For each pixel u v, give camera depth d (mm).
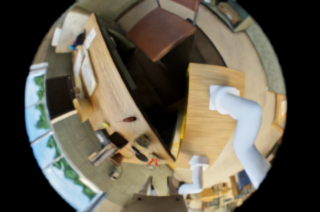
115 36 520
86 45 335
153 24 367
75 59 460
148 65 966
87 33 302
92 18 237
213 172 1108
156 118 851
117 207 256
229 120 322
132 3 523
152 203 51
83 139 512
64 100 326
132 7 625
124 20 802
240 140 112
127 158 498
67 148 317
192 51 722
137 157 429
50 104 200
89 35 299
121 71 317
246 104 106
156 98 1075
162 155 351
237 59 505
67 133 382
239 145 113
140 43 451
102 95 377
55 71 328
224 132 350
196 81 345
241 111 119
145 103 1159
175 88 942
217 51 597
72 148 364
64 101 325
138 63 1007
